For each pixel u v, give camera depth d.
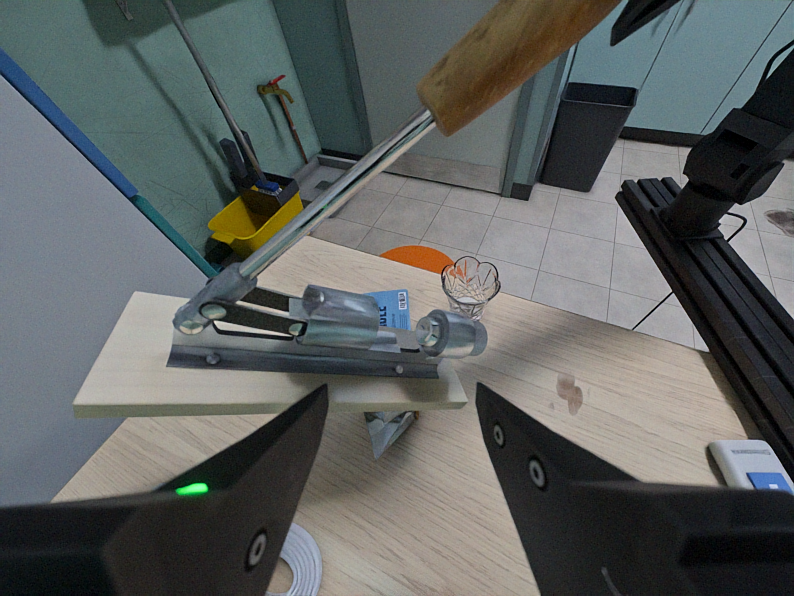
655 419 0.339
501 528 0.294
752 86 1.529
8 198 0.290
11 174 0.288
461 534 0.294
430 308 0.451
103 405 0.145
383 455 0.340
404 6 1.246
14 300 0.313
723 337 0.359
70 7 0.904
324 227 1.703
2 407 0.328
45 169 0.306
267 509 0.076
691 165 0.378
